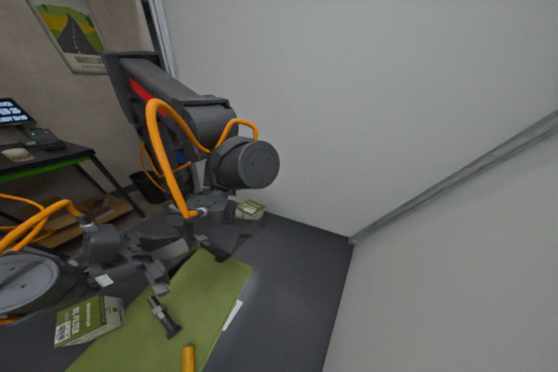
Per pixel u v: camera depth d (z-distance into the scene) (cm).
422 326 17.3
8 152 82.9
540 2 14.5
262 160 15.6
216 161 17.2
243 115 36.1
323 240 47.2
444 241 21.5
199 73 34.1
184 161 156.9
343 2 19.4
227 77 32.0
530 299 12.1
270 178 17.1
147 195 170.9
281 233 49.9
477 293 15.1
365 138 28.2
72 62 112.9
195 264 41.9
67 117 126.5
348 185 36.1
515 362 11.0
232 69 30.5
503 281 14.0
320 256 42.8
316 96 27.3
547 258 12.7
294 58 25.2
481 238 17.8
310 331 29.9
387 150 27.9
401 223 32.6
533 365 10.3
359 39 20.8
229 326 31.0
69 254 132.2
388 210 35.7
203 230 52.1
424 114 22.8
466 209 21.7
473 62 18.1
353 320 26.9
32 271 12.7
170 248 46.6
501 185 19.6
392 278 25.3
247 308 33.4
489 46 17.1
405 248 27.0
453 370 13.2
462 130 22.2
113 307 31.1
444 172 26.3
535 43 15.8
